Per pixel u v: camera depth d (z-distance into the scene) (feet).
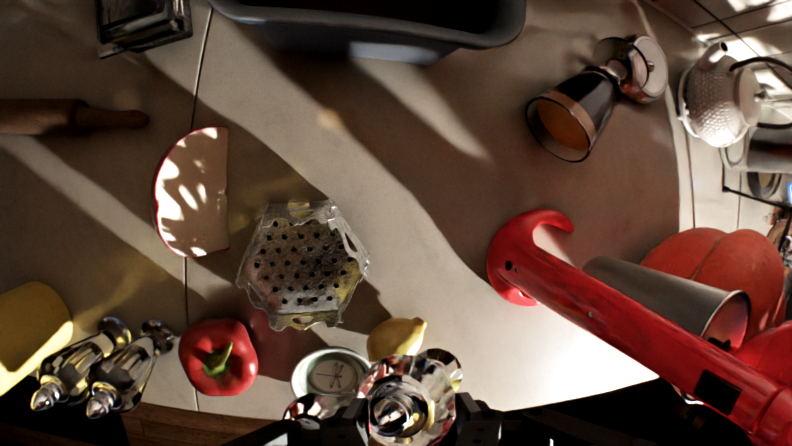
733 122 1.092
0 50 0.703
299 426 0.354
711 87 1.092
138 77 0.866
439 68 1.074
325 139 1.039
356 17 0.587
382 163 1.091
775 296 0.799
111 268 0.943
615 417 5.939
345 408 0.480
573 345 1.425
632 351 0.560
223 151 0.962
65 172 0.850
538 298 0.920
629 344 0.569
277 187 1.032
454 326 1.254
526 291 0.986
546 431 0.304
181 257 0.997
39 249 0.860
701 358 0.418
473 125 1.133
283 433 0.326
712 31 1.230
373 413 0.436
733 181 1.566
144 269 0.973
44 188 0.836
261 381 1.130
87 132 0.851
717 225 1.581
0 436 3.206
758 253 0.853
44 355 0.772
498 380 1.358
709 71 1.097
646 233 1.416
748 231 0.947
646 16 1.224
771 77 1.374
